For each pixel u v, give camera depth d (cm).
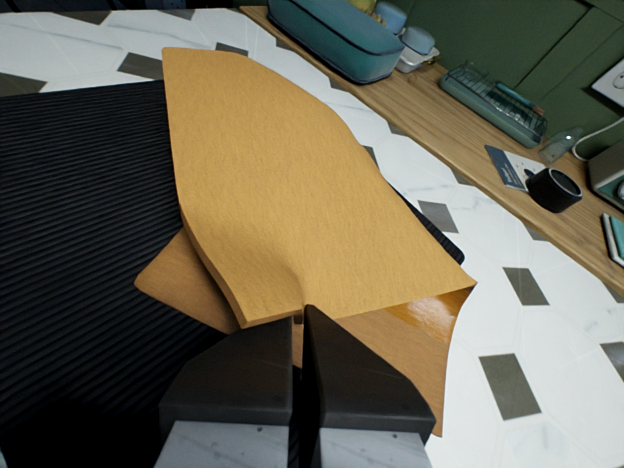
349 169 15.5
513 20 63.9
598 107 63.5
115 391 11.7
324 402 5.2
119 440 10.9
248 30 36.5
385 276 13.9
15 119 17.5
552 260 28.5
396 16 66.9
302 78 33.7
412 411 5.4
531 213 44.5
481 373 18.2
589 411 19.3
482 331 20.3
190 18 33.3
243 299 7.9
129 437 11.0
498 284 23.8
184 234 16.1
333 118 17.4
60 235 14.4
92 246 14.6
